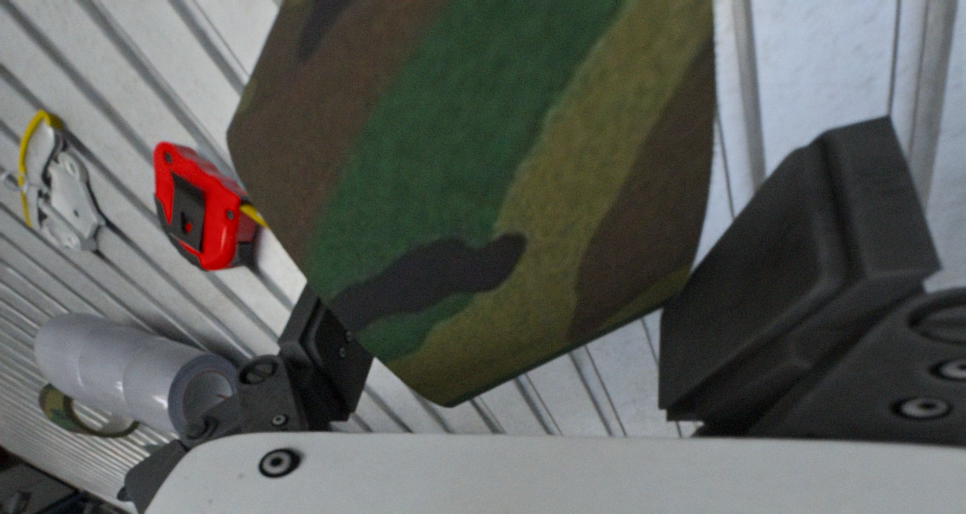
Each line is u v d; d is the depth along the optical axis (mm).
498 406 266
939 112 112
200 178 183
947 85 107
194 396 358
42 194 242
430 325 60
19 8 173
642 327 190
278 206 52
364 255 52
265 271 237
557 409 251
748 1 107
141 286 286
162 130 188
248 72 158
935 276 140
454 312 57
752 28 110
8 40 178
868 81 111
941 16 101
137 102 181
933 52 106
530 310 57
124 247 260
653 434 241
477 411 278
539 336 64
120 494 388
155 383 263
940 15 101
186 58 161
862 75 111
